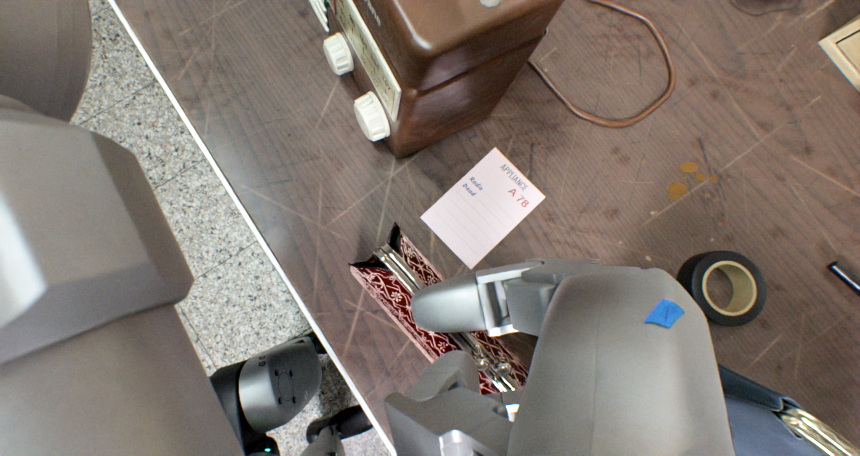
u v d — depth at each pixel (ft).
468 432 0.372
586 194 1.165
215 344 3.890
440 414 0.415
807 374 1.109
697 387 0.267
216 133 1.168
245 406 1.597
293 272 1.119
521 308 0.526
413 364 1.092
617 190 1.168
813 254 1.154
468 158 1.172
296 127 1.175
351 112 1.184
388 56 0.804
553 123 1.191
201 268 3.984
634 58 1.224
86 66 0.269
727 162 1.186
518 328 0.542
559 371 0.306
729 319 1.066
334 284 1.117
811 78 1.227
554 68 1.215
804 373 1.109
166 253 0.177
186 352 0.189
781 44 1.240
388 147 1.172
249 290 3.964
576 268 0.491
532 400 0.303
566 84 1.209
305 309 1.109
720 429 0.258
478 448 0.358
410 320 0.815
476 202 1.153
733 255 1.089
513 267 0.579
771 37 1.242
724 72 1.224
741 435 0.740
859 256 1.156
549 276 0.492
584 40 1.229
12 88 0.227
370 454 3.784
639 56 1.225
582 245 1.144
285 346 1.976
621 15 1.242
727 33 1.241
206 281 3.968
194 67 1.193
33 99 0.240
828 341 1.122
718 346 1.114
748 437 0.729
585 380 0.288
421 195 1.155
